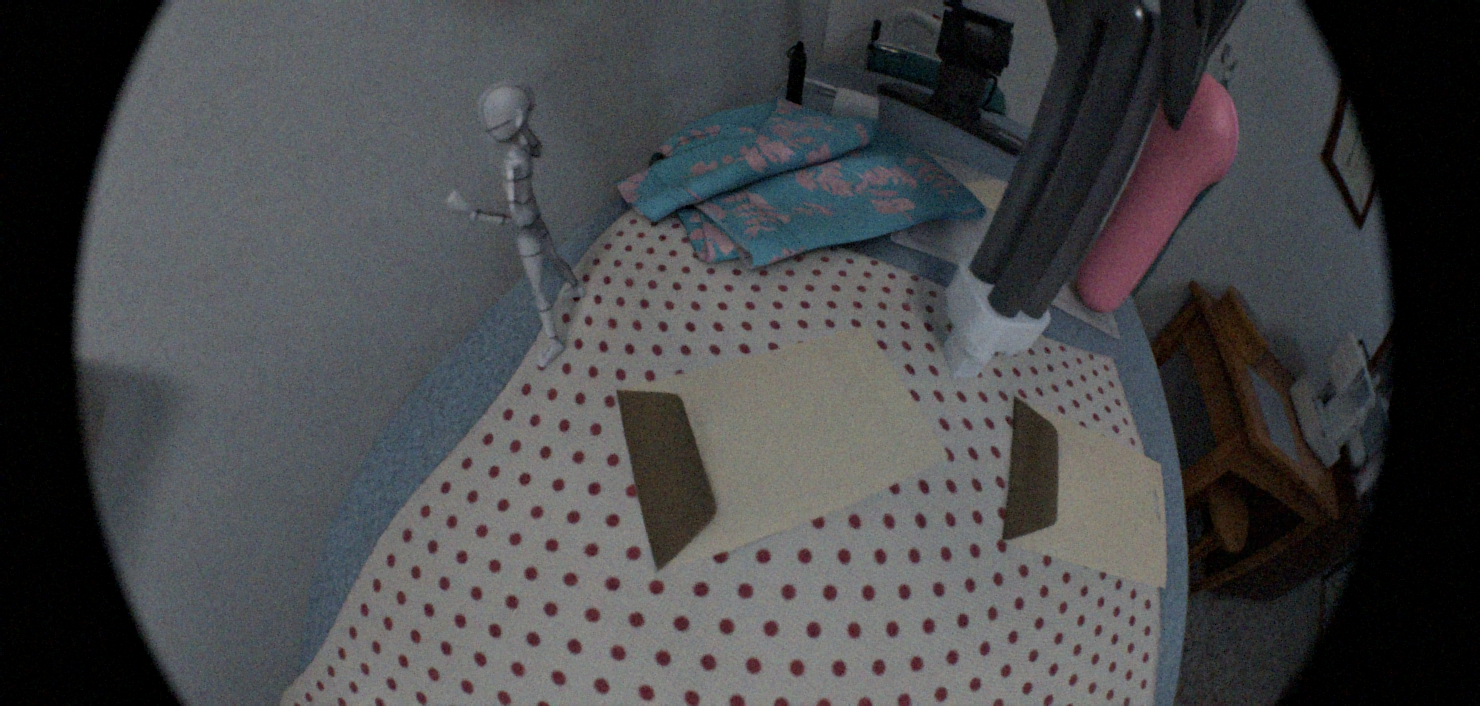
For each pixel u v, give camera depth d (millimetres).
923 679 78
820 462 123
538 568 97
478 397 133
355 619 70
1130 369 154
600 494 114
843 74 483
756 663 84
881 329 163
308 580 107
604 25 203
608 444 125
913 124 354
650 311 164
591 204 277
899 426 131
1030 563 97
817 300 172
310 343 110
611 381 141
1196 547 454
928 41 560
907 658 83
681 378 142
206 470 53
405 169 133
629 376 143
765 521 110
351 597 74
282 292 91
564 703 72
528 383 137
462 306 198
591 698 74
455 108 144
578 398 135
